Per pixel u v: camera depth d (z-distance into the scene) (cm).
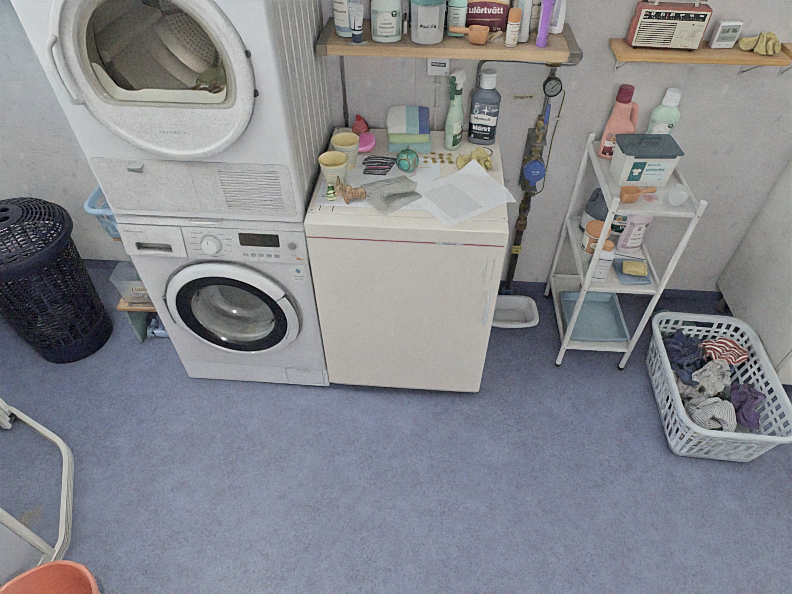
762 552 172.2
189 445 199.4
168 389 217.4
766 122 189.6
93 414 209.0
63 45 123.0
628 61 164.0
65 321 210.8
